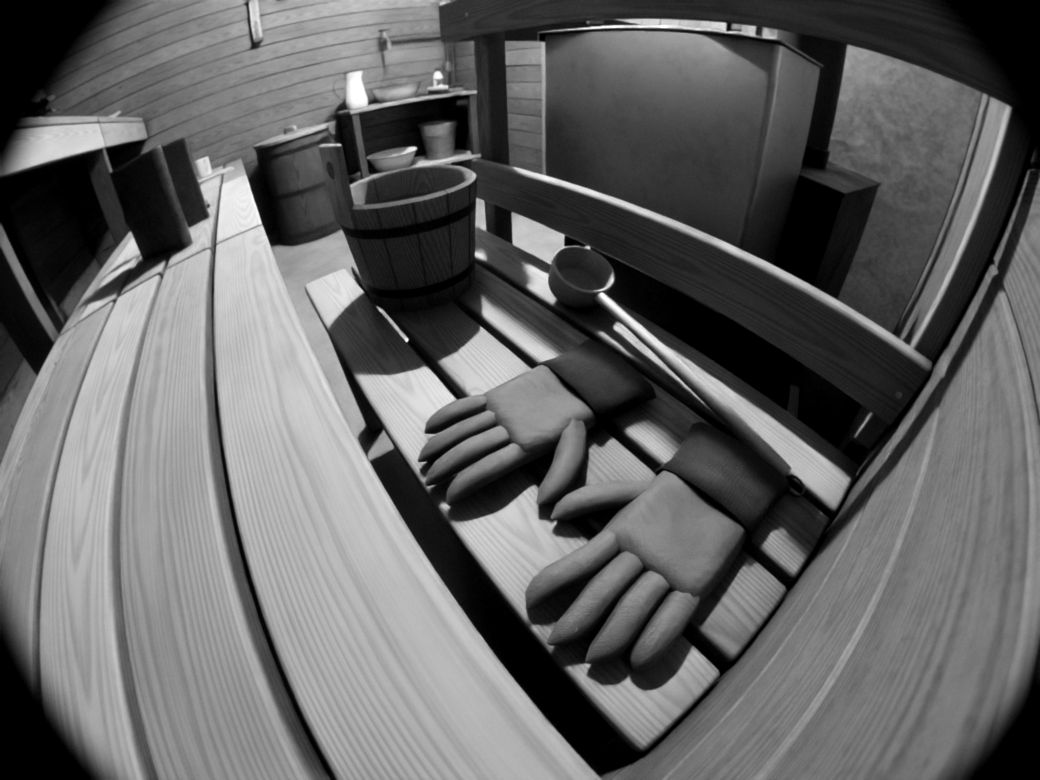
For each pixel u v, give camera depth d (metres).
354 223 0.478
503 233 0.856
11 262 0.288
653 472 0.382
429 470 0.364
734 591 0.290
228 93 1.414
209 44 1.161
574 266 0.600
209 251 0.572
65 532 0.180
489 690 0.154
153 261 0.591
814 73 0.388
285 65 1.518
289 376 0.308
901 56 0.162
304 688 0.146
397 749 0.131
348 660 0.160
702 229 0.560
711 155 0.482
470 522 0.347
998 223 0.173
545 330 0.546
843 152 0.853
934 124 0.575
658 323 0.988
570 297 0.547
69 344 0.393
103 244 1.355
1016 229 0.139
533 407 0.407
